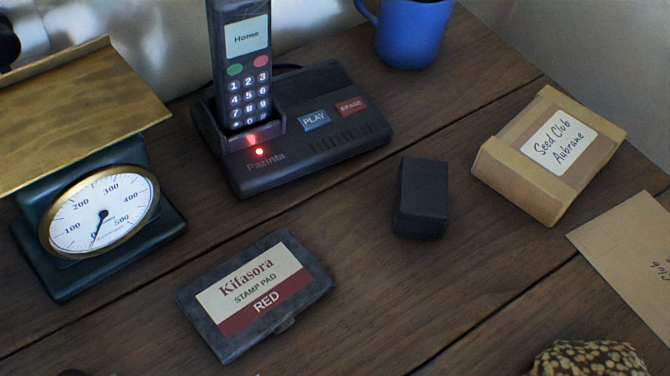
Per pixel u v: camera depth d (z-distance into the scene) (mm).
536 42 961
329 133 599
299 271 520
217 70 510
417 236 564
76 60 455
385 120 618
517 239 577
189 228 552
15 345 476
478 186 611
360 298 527
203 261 534
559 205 560
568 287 552
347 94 633
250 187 559
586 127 616
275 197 581
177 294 498
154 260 530
